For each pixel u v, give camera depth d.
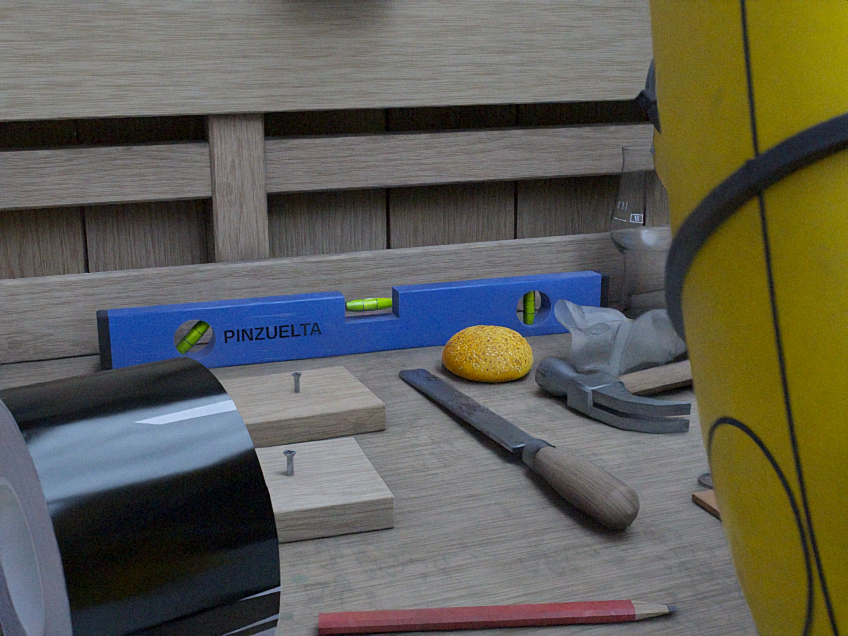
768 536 0.137
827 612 0.128
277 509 0.602
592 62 1.044
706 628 0.521
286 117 1.015
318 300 0.923
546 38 1.021
